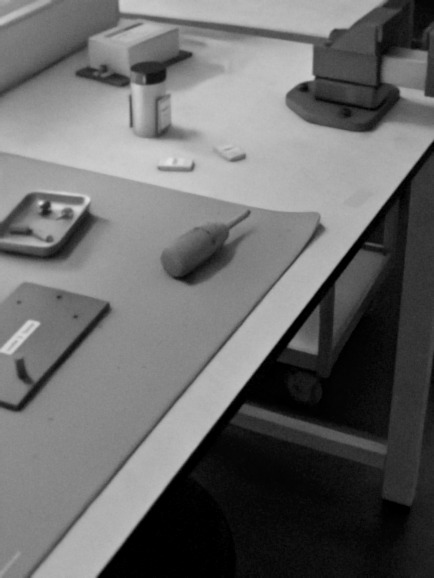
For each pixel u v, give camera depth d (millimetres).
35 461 692
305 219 1006
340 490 1936
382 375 2263
